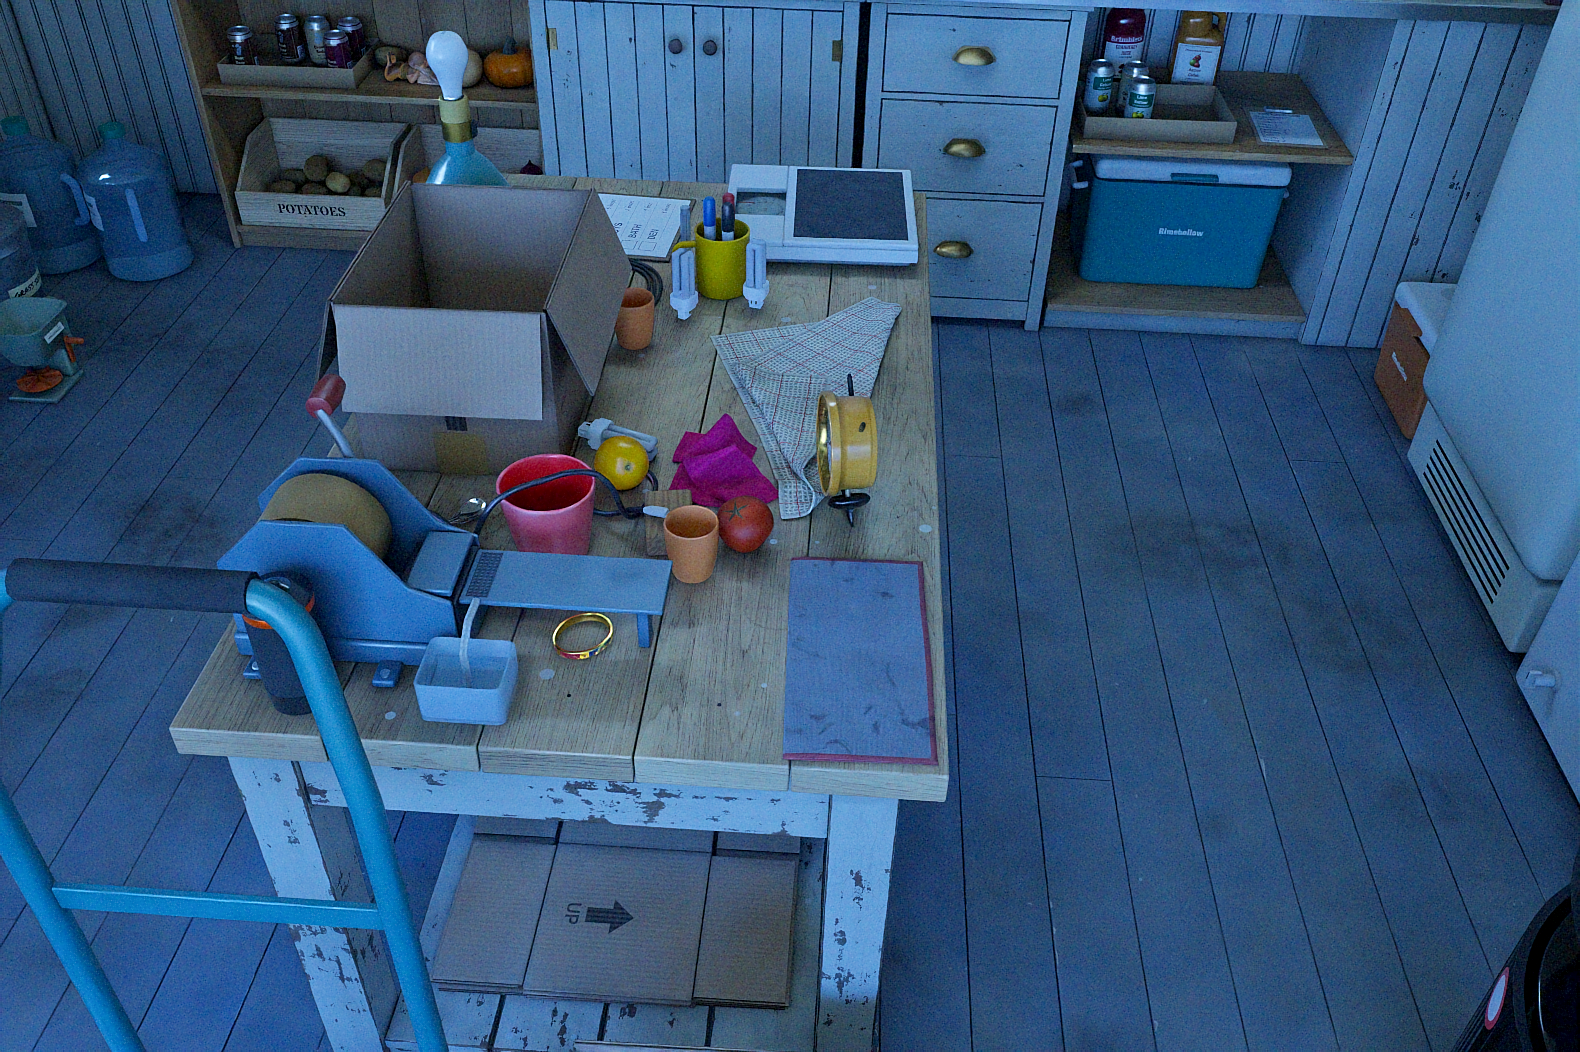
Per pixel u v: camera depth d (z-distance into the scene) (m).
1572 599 2.324
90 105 3.980
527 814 1.393
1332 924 2.112
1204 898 2.146
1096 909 2.125
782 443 1.642
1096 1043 1.942
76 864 2.154
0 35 3.768
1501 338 2.558
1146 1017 1.977
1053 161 3.270
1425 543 2.881
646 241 2.084
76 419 3.148
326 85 3.573
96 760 2.326
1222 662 2.577
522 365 1.475
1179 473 3.067
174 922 2.072
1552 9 2.942
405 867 2.162
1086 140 3.273
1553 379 2.363
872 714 1.301
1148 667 2.562
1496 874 2.195
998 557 2.814
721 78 3.195
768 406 1.697
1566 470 2.326
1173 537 2.879
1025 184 3.311
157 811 2.241
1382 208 3.288
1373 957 2.066
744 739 1.275
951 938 2.078
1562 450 2.332
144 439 3.090
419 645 1.325
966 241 3.416
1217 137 3.265
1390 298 3.437
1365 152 3.203
